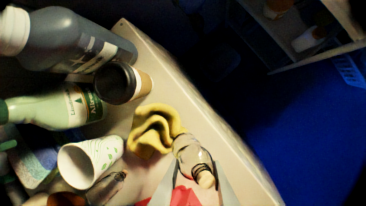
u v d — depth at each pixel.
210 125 0.311
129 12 0.483
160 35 0.725
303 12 0.594
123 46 0.280
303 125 1.052
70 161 0.285
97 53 0.230
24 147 0.296
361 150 0.955
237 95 1.140
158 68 0.327
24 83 0.427
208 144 0.314
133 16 0.510
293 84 1.053
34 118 0.216
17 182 0.461
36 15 0.156
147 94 0.313
